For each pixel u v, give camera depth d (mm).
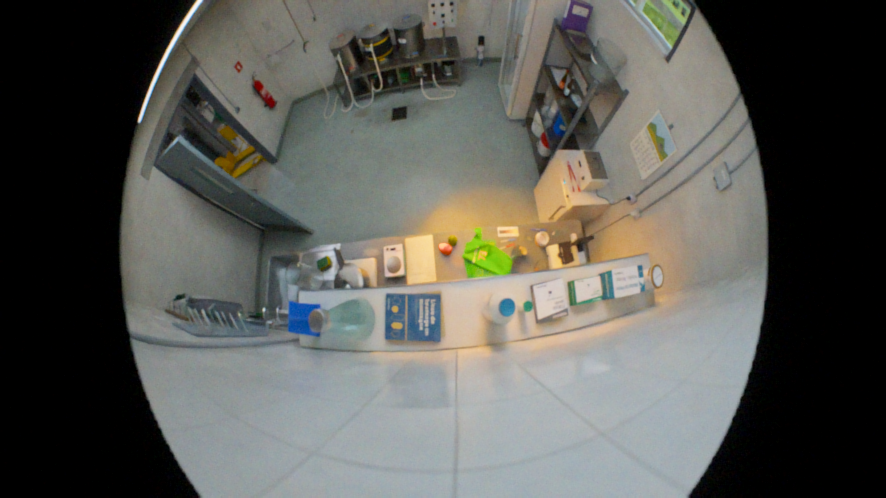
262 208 1876
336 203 2737
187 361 236
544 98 2236
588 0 1149
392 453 175
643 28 728
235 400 199
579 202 1651
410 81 2979
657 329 375
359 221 2654
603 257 1873
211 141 2683
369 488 120
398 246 1535
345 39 2255
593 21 1255
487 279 805
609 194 1651
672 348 235
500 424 220
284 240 2679
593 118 1721
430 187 2692
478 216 2571
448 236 1601
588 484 90
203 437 82
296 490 94
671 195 955
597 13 1153
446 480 135
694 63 430
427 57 2623
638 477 67
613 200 1636
